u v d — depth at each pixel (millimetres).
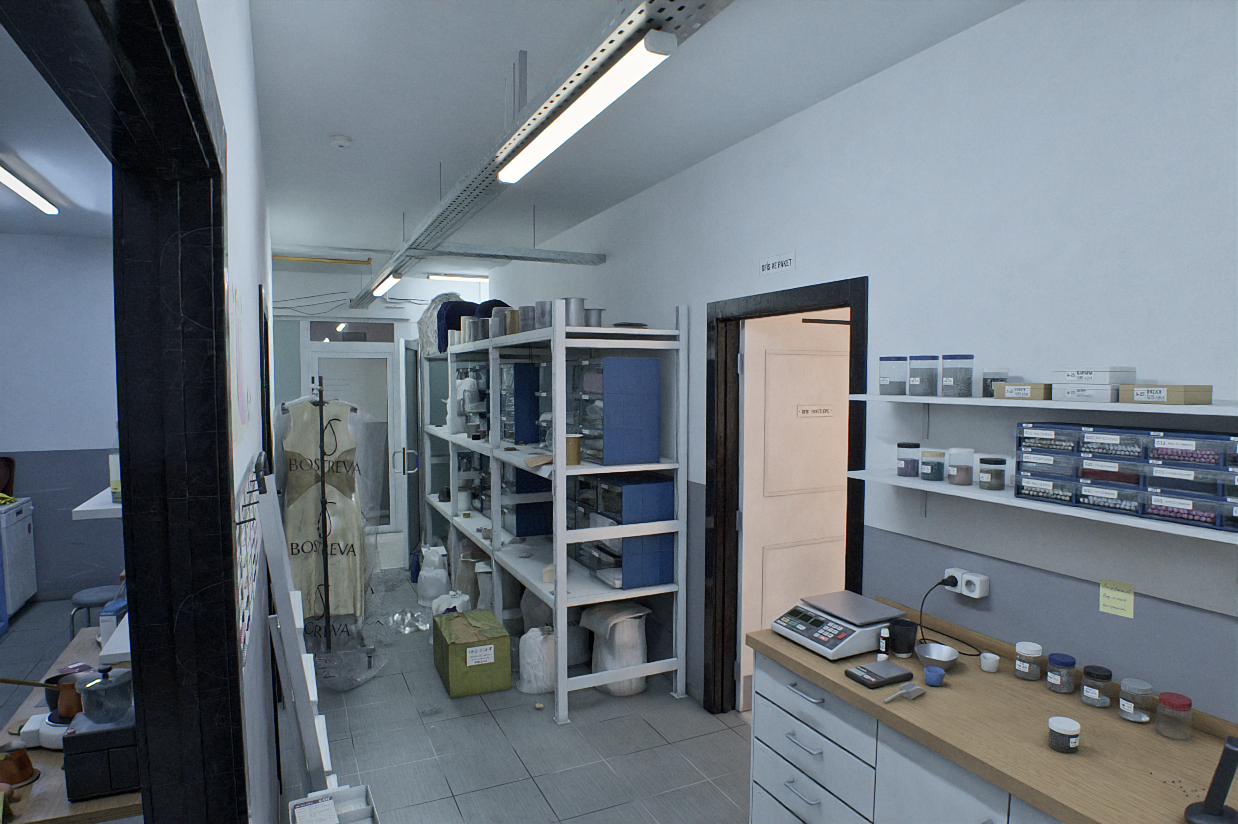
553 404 3533
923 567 2445
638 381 3753
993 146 2151
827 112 2814
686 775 3112
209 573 1008
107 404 5536
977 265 2220
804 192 2956
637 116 3031
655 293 4161
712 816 2810
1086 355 1915
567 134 2081
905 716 1777
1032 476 1883
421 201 4494
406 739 3416
